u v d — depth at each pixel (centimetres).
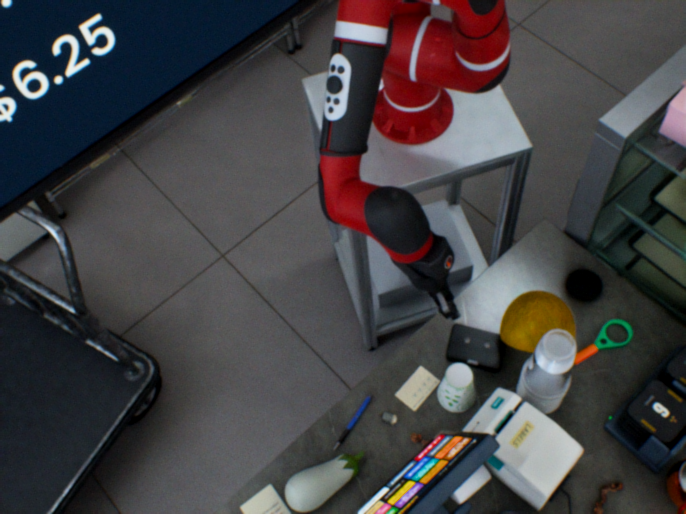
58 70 45.9
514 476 145.2
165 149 319.2
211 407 263.5
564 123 308.3
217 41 52.5
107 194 310.7
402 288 252.2
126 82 49.6
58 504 222.7
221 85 333.6
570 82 318.0
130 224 302.7
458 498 149.2
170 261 292.9
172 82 52.0
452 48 157.3
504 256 179.2
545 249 179.2
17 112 45.7
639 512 149.8
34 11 42.9
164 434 260.3
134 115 51.6
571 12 336.6
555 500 152.2
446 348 169.5
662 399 148.9
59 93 46.8
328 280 283.2
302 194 302.6
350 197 132.2
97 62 47.4
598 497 151.8
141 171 315.1
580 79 318.3
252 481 159.1
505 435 144.9
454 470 119.9
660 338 166.4
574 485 153.3
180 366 271.8
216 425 260.3
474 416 150.4
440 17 341.8
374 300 261.1
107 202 308.7
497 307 173.2
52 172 49.8
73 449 230.1
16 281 213.8
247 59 321.6
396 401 164.7
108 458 257.9
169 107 309.0
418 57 160.6
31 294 235.8
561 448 143.3
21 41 43.4
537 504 147.4
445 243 133.5
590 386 162.7
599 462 155.0
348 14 127.5
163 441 259.1
